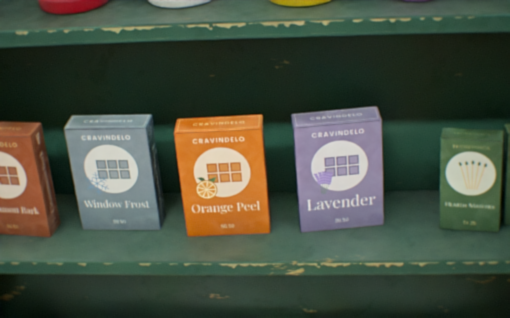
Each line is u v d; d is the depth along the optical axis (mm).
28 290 1315
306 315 1281
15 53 1158
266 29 960
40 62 1159
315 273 1082
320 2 976
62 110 1185
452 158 1062
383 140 1155
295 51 1117
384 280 1243
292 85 1136
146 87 1158
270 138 1170
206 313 1298
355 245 1093
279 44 1115
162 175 1210
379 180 1096
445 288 1238
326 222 1118
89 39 986
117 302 1307
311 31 955
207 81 1146
